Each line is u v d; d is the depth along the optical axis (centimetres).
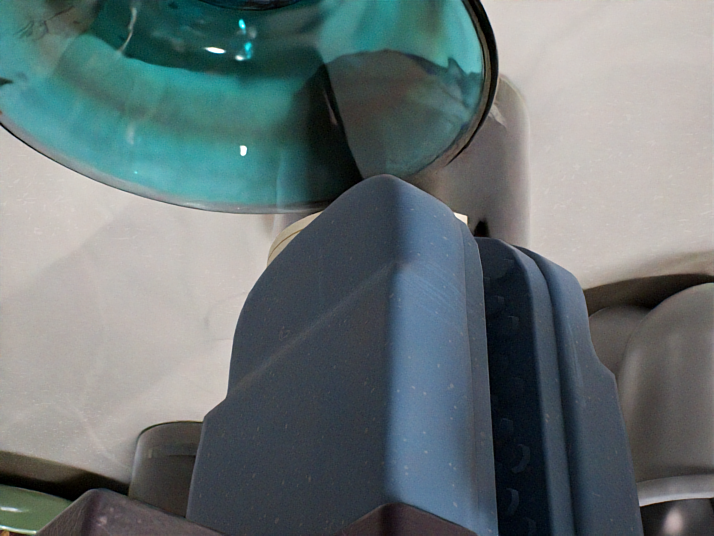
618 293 46.5
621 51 34.7
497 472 12.9
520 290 14.1
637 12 33.2
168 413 61.2
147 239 46.5
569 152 39.0
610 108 36.9
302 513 12.0
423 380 11.9
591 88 36.2
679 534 58.5
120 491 72.4
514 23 34.1
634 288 46.0
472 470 11.6
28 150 42.0
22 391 60.6
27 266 49.3
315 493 11.9
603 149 38.7
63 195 44.3
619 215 41.9
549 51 35.0
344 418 12.1
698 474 37.2
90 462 68.5
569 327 13.9
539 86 36.4
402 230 13.4
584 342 13.9
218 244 46.3
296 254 15.2
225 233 45.5
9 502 65.7
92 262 48.4
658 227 42.3
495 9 33.7
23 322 53.8
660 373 40.4
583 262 44.8
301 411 12.9
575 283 14.7
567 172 40.0
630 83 35.8
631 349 42.4
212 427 14.7
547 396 13.1
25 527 64.5
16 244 47.8
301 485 12.2
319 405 12.6
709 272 44.5
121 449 66.3
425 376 11.9
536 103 37.1
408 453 11.2
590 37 34.3
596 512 12.3
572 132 38.1
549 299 14.1
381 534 10.5
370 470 11.3
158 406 60.5
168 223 45.3
